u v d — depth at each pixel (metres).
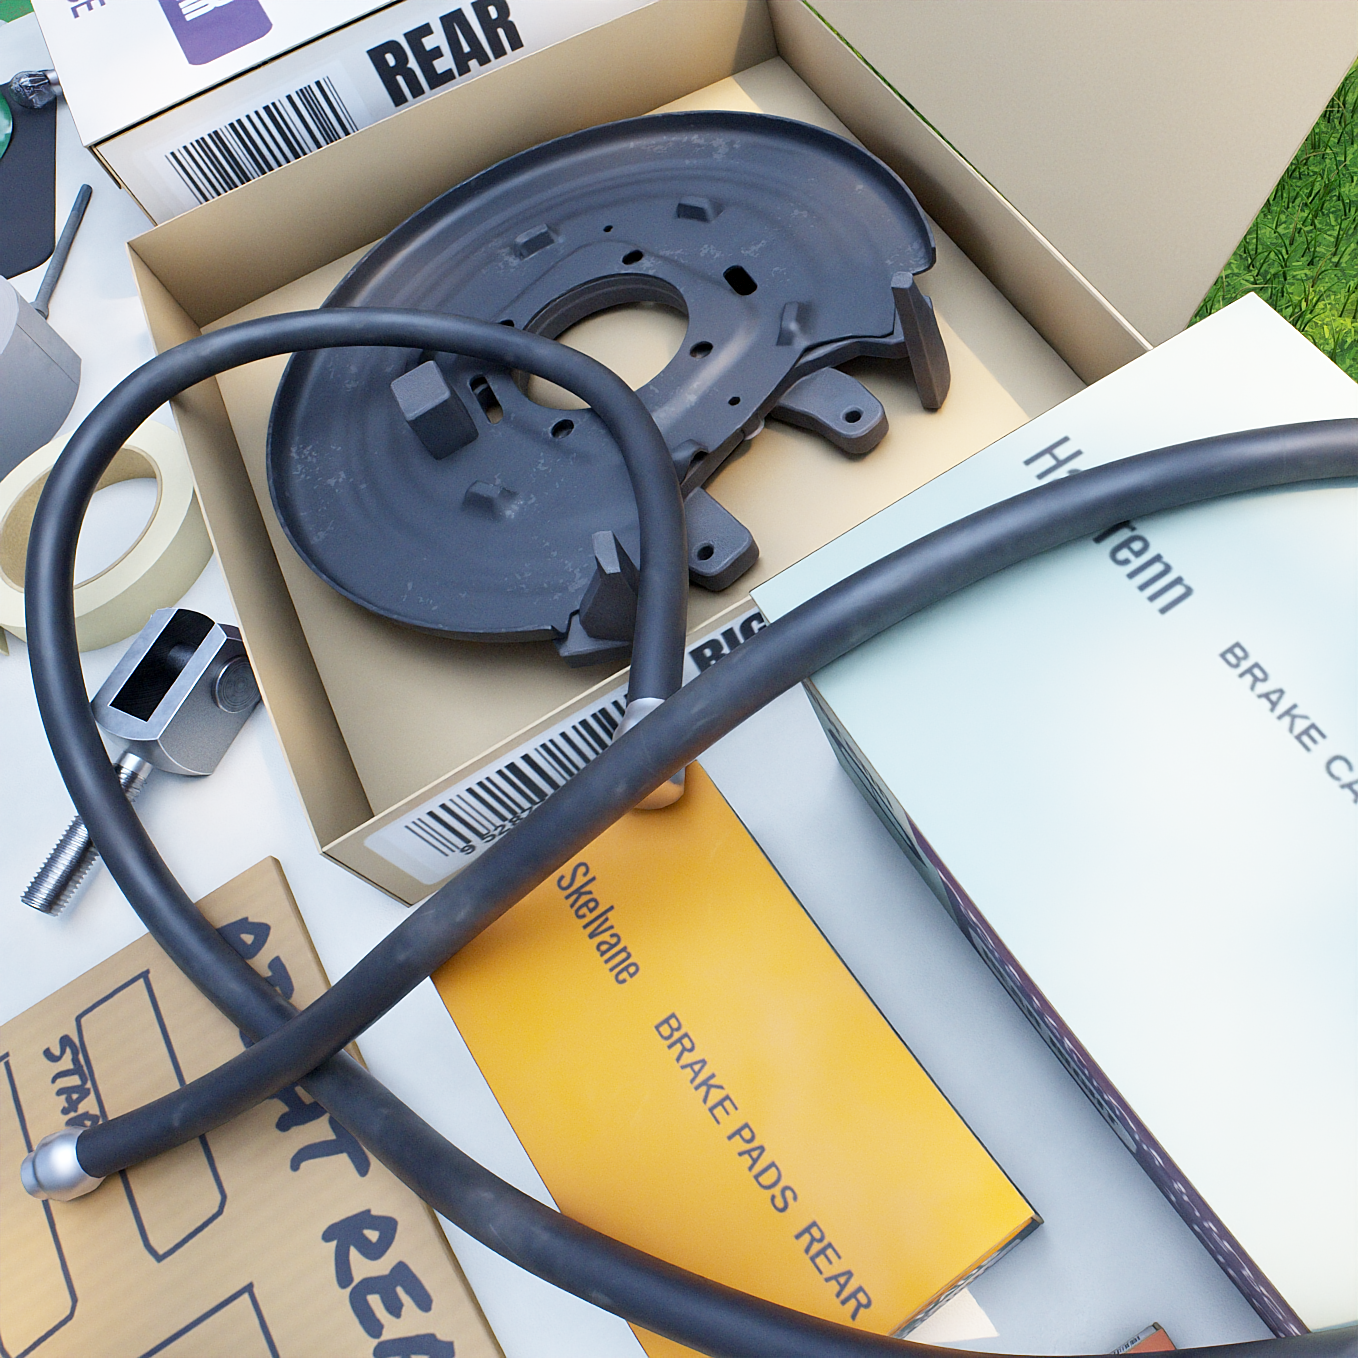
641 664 0.385
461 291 0.556
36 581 0.416
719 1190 0.319
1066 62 0.489
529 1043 0.337
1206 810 0.315
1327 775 0.320
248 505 0.497
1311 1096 0.279
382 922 0.420
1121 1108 0.295
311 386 0.531
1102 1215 0.379
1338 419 0.360
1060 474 0.368
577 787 0.321
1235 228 0.446
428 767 0.450
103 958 0.407
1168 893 0.304
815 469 0.524
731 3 0.631
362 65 0.563
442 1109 0.388
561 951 0.352
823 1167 0.324
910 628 0.340
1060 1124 0.394
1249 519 0.361
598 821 0.322
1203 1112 0.277
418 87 0.591
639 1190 0.318
